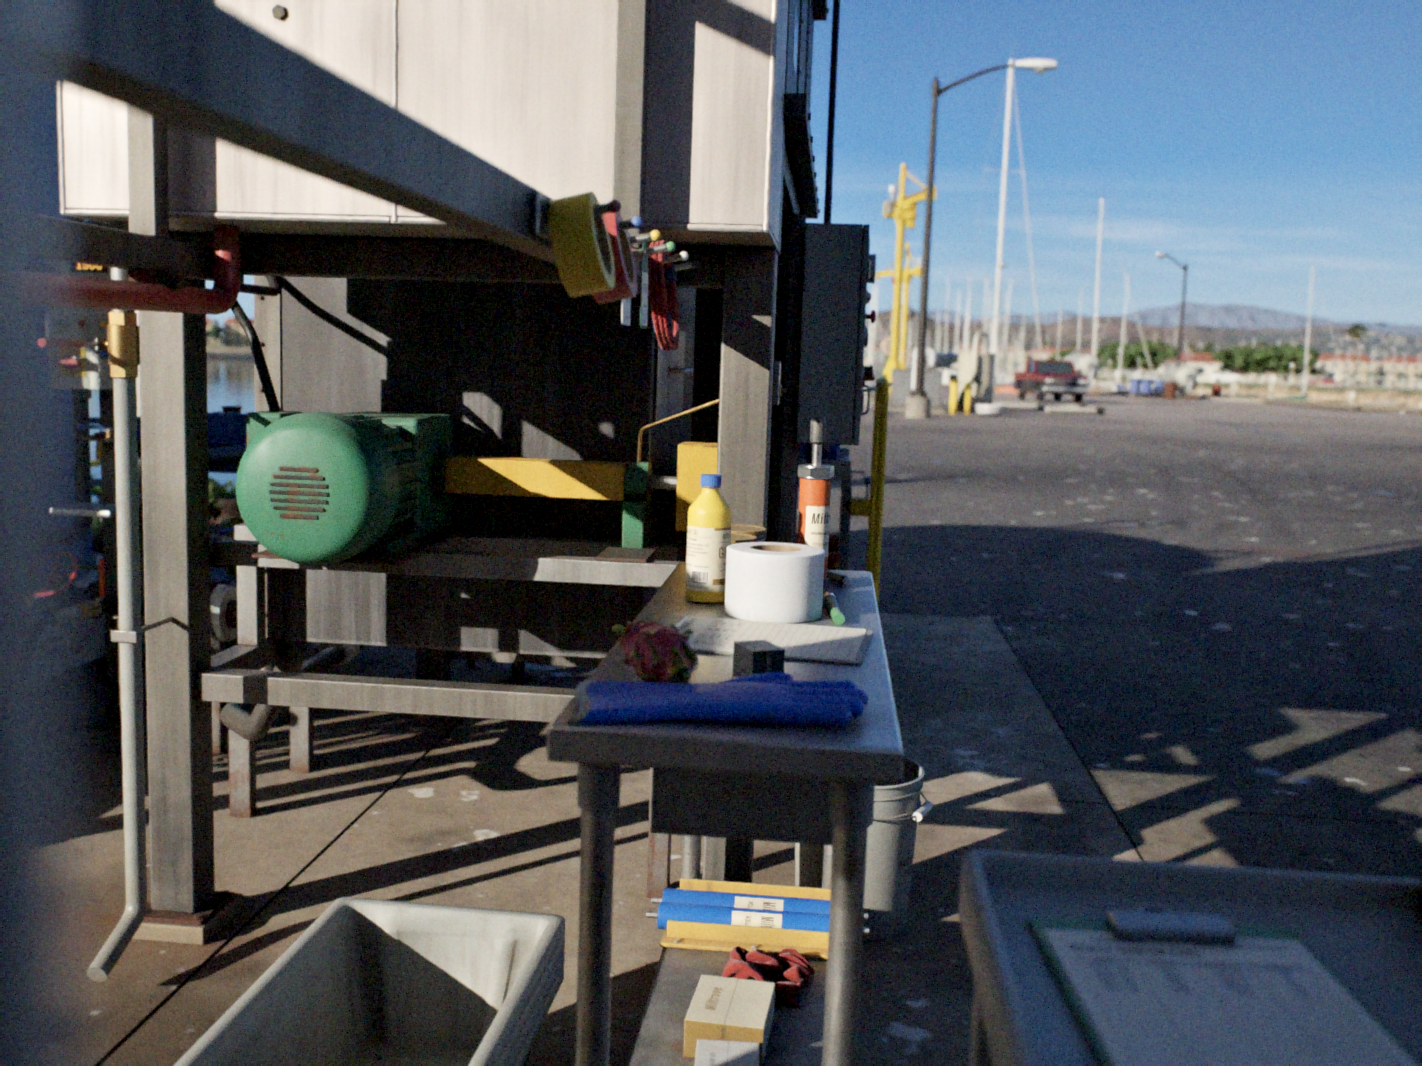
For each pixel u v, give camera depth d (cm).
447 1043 223.7
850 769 137.1
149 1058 234.7
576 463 291.6
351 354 312.0
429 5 228.1
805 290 369.2
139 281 226.1
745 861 268.9
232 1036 184.7
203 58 69.1
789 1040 203.3
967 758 432.6
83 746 413.3
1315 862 349.8
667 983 220.6
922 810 291.8
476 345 308.7
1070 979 102.6
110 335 249.1
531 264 259.0
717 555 213.6
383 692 274.3
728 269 254.2
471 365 309.5
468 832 350.6
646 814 369.1
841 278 367.7
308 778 390.0
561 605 314.6
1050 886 122.1
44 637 13.1
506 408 309.9
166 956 273.9
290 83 80.0
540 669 535.0
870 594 228.8
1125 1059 90.8
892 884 291.8
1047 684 539.0
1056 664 576.5
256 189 235.2
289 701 276.7
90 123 236.8
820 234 366.8
